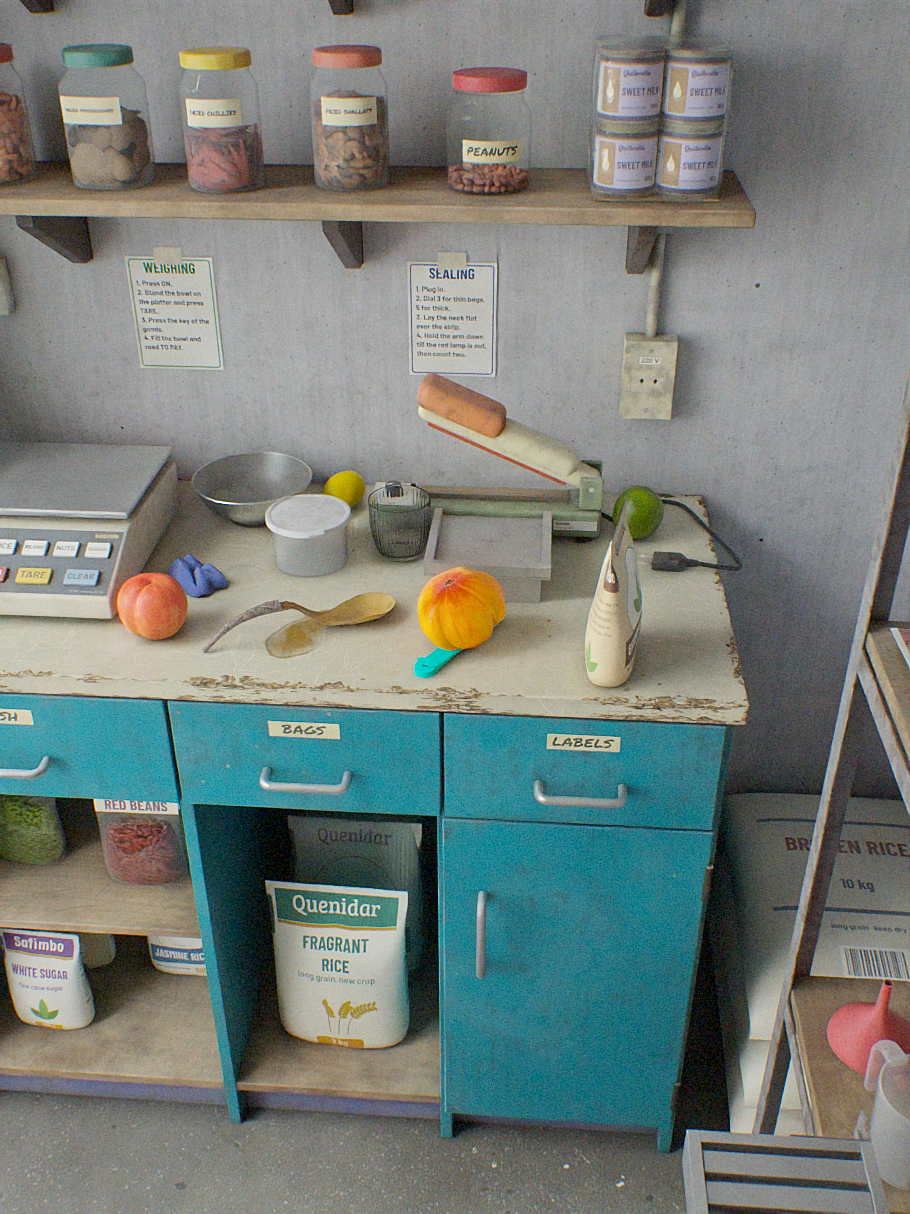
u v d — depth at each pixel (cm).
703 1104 191.3
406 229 165.5
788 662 197.4
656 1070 171.6
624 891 153.9
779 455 178.5
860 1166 108.5
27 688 143.9
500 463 182.8
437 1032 191.4
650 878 152.4
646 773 143.5
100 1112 190.5
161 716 144.8
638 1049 169.6
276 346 175.8
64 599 149.5
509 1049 171.7
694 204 142.2
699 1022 204.8
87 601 149.4
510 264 166.9
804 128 154.8
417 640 148.6
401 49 153.6
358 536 171.5
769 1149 110.3
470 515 168.1
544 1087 175.5
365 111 143.2
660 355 168.3
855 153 155.8
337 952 178.7
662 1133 181.7
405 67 154.7
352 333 173.8
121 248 170.0
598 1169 181.9
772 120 154.6
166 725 145.5
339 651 146.6
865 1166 108.3
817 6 147.4
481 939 155.2
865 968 168.4
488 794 147.1
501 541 161.7
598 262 165.8
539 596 155.3
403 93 156.3
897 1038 137.7
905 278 163.7
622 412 173.2
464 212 142.1
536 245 165.2
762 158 157.1
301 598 157.2
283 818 212.2
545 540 158.5
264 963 201.0
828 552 186.3
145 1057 187.5
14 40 156.7
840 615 192.0
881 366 170.3
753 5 147.9
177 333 175.7
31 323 176.9
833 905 178.0
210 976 171.2
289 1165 182.6
